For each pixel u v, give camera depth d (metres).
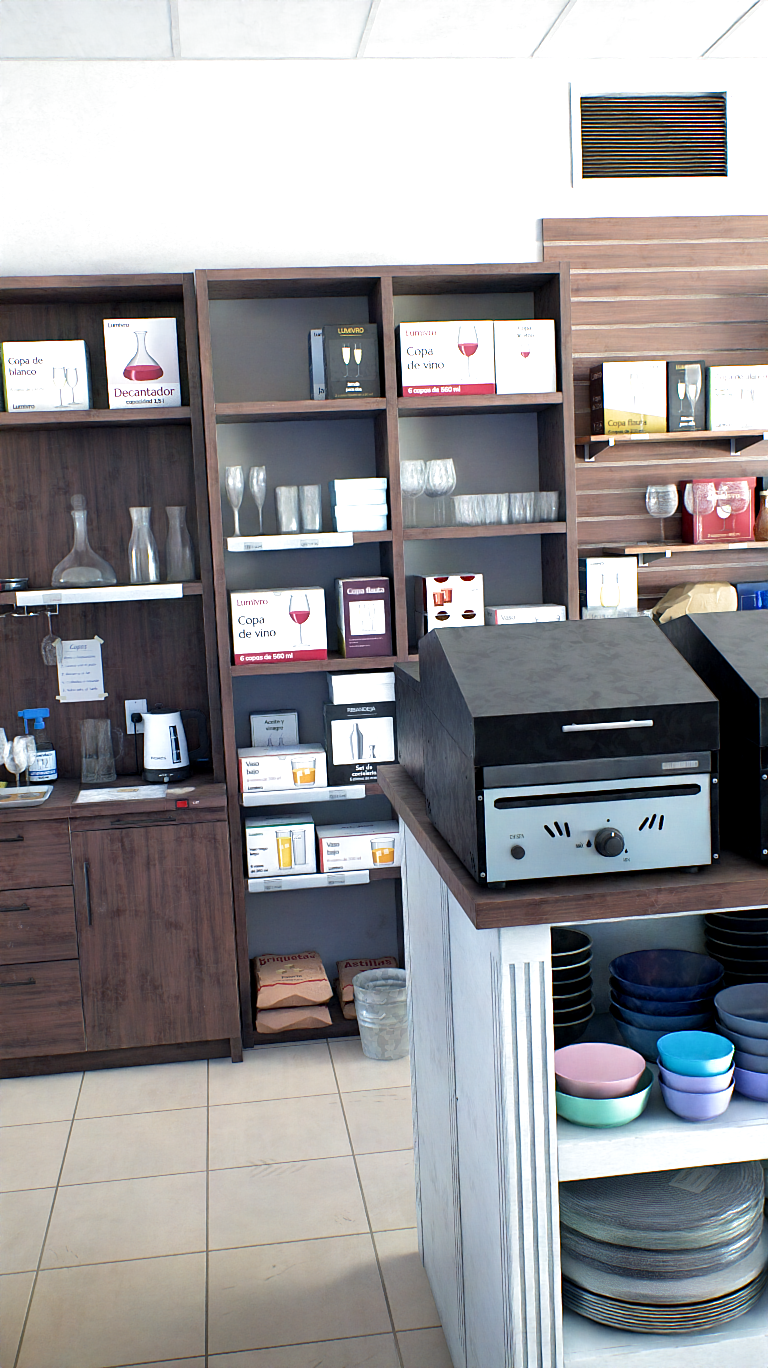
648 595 4.662
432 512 4.520
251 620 4.159
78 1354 2.736
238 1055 4.201
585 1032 2.392
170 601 4.430
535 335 4.176
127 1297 2.933
